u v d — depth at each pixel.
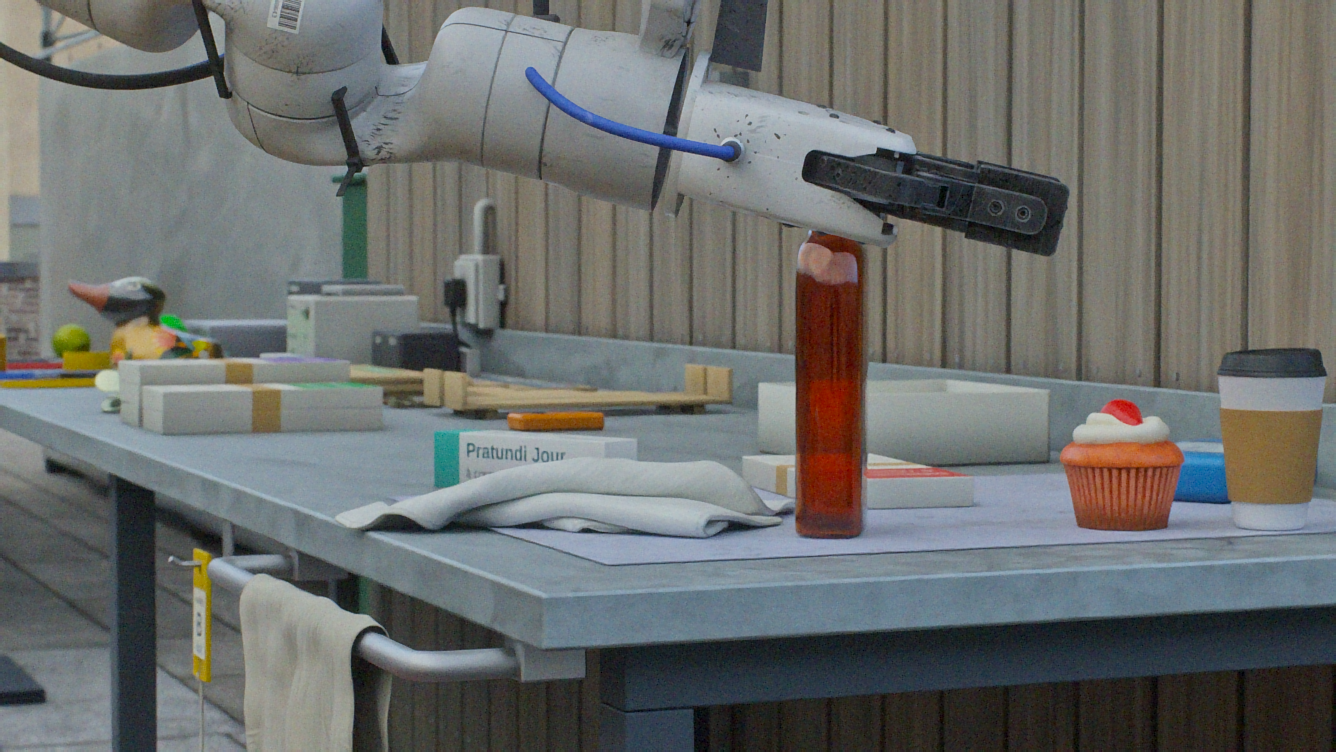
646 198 1.228
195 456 2.304
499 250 3.817
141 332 3.279
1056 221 1.201
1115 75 2.302
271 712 1.682
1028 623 1.504
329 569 1.906
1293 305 2.072
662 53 1.221
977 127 2.527
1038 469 2.173
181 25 1.269
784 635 1.449
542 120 1.214
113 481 2.802
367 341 3.750
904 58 2.661
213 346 3.290
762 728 3.007
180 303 9.160
